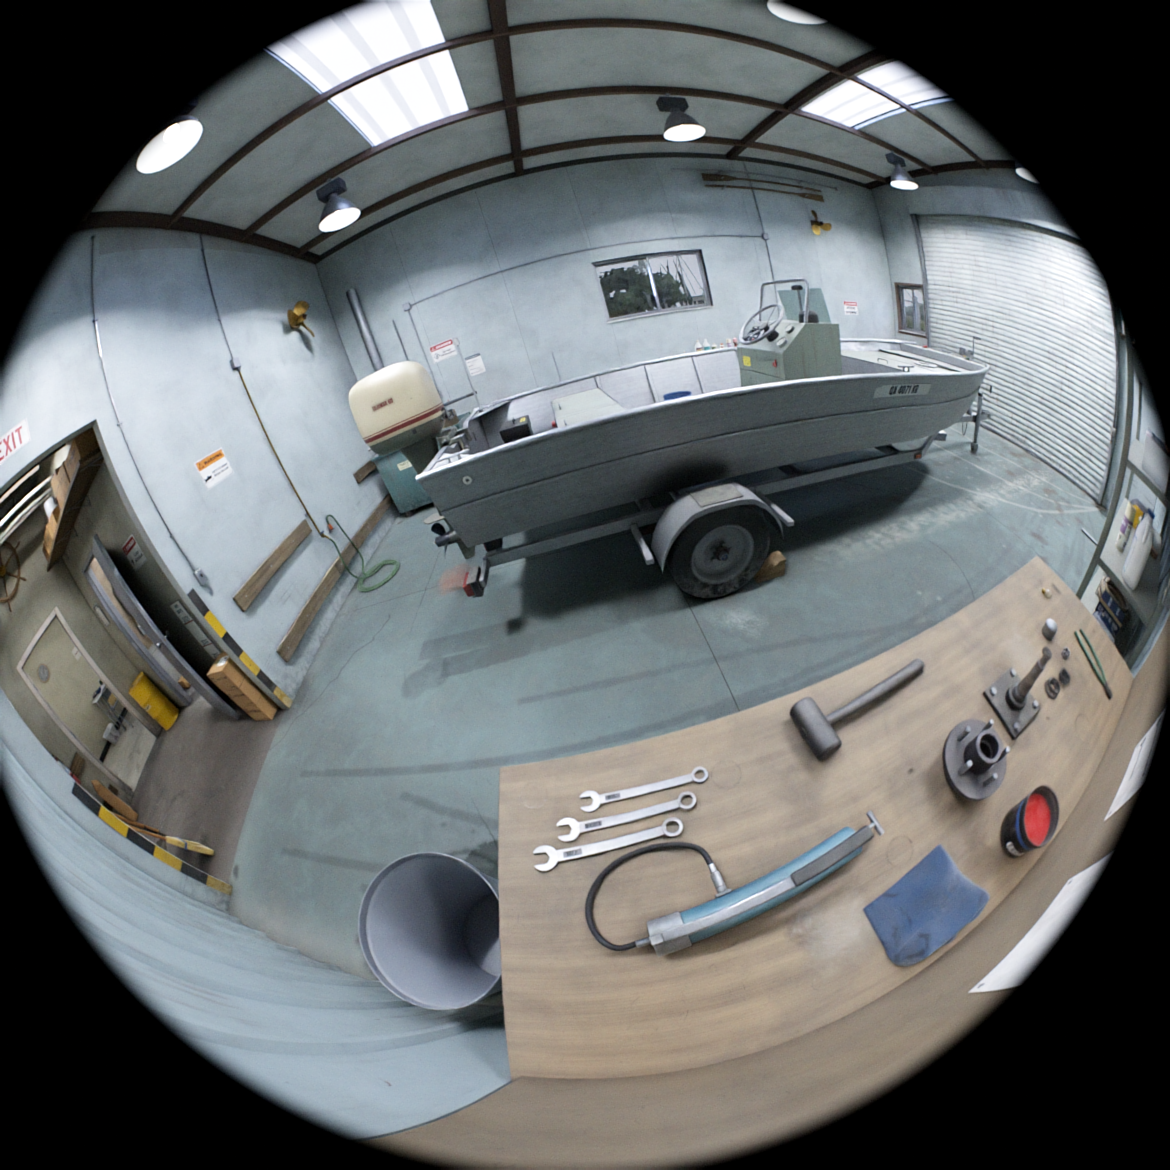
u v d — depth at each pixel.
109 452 0.887
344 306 3.585
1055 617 0.387
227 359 1.917
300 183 1.428
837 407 1.601
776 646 1.702
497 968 0.819
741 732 0.610
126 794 1.386
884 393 1.510
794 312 4.069
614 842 0.509
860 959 0.208
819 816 0.434
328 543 3.267
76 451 0.686
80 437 0.692
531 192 3.018
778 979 0.245
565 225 3.357
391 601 3.056
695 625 1.980
